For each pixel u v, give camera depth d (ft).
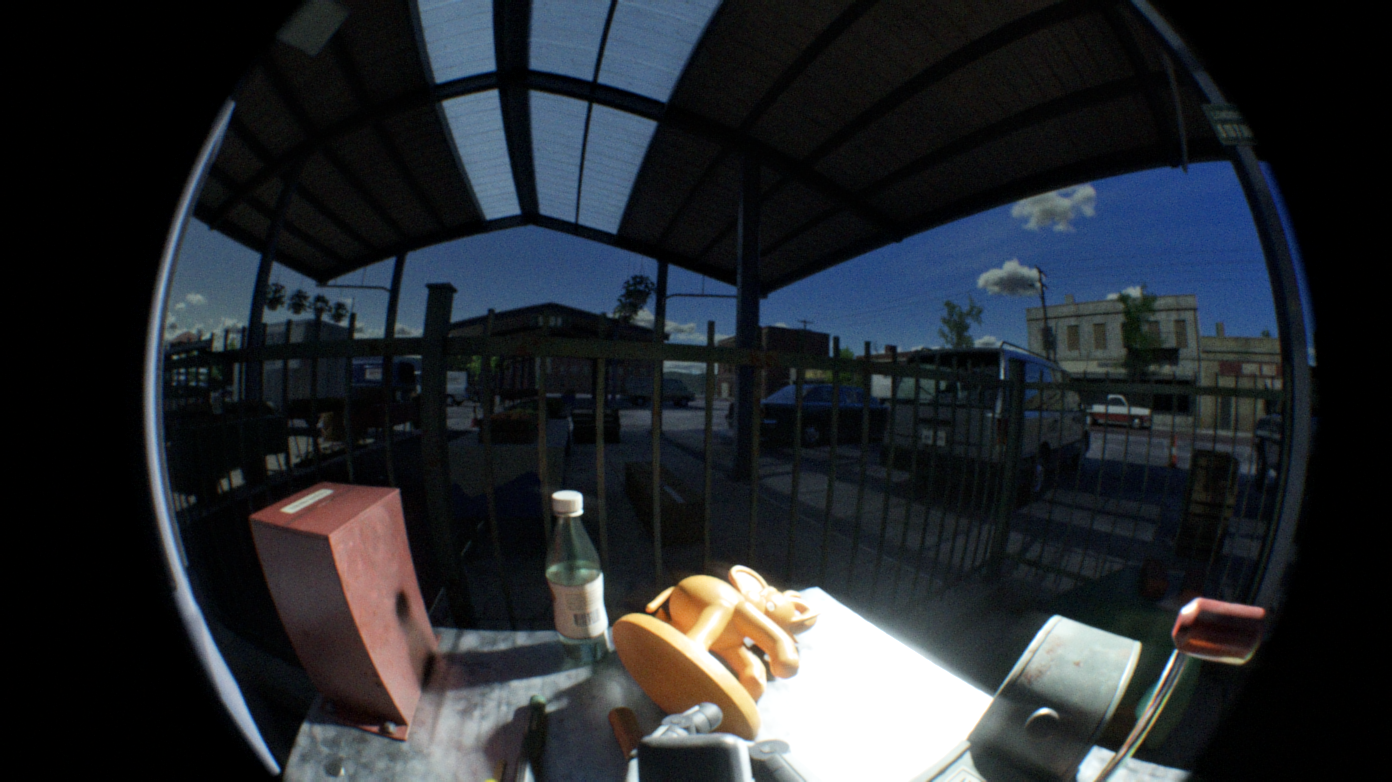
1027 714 0.367
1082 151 7.529
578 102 13.012
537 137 15.732
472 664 0.964
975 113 9.074
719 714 0.492
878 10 6.239
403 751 0.400
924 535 4.019
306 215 9.805
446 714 0.656
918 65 8.034
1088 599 2.356
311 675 0.343
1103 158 6.925
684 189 20.603
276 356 1.246
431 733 0.541
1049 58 4.663
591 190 21.794
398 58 5.372
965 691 0.905
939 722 0.789
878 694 1.007
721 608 1.166
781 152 15.500
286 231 8.870
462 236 23.187
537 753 0.626
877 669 1.157
